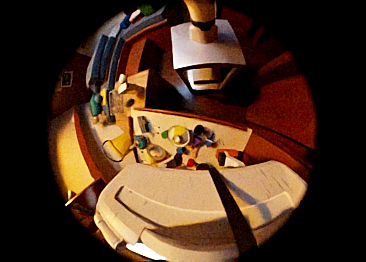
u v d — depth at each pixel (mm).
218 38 162
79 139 271
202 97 890
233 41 142
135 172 64
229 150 285
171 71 856
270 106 337
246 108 743
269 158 123
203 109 944
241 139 271
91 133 515
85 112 572
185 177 55
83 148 271
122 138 476
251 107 640
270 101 329
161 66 854
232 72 306
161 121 359
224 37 146
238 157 259
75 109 340
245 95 688
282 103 202
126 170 66
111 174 417
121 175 57
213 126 294
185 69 323
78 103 475
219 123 264
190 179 52
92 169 247
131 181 51
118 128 783
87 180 225
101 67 317
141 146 394
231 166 74
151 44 503
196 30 128
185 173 60
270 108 339
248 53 397
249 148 241
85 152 270
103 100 556
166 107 889
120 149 433
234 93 736
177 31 185
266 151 143
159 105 725
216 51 208
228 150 285
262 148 165
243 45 357
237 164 62
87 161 248
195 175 55
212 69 536
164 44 554
